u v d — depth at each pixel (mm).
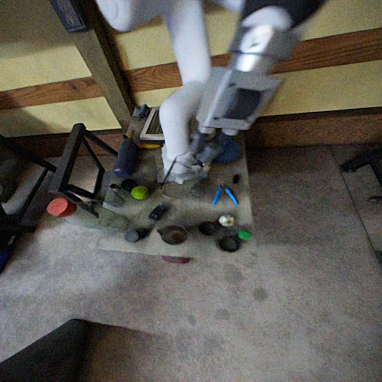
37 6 668
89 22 634
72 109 1205
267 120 1156
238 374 853
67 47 806
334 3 595
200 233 455
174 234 475
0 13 699
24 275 1341
